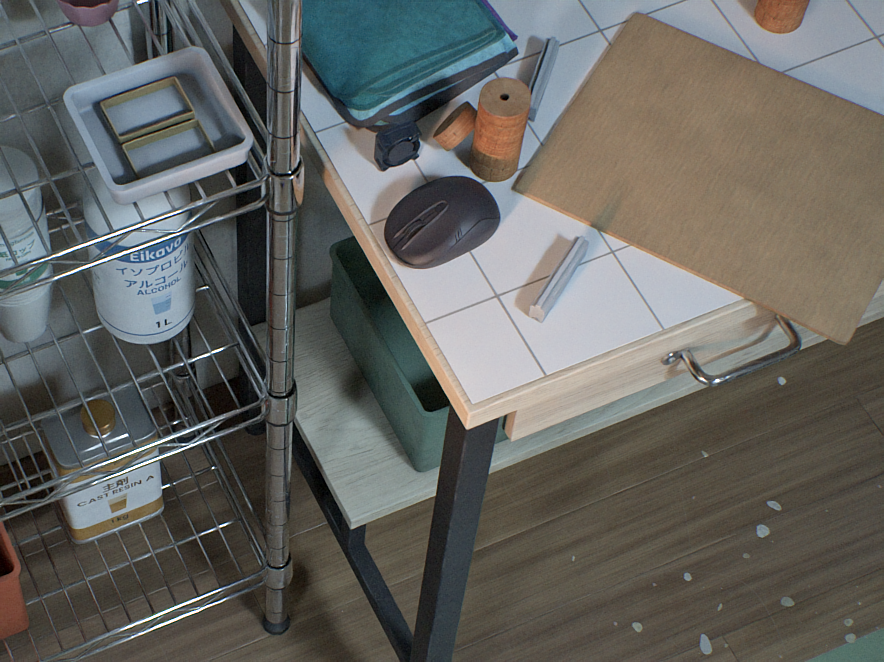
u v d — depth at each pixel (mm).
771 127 1578
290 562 2038
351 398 2048
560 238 1526
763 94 1596
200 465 2281
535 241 1524
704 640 2169
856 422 2316
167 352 2170
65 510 2001
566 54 1623
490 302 1494
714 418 2318
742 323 1559
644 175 1553
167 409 2254
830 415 2321
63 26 1552
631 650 2162
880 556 2225
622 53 1618
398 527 2240
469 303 1494
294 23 1332
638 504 2257
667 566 2216
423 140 1576
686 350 1549
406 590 2198
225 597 2046
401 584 2202
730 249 1516
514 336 1478
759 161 1560
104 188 1622
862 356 2364
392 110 1574
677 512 2252
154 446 1720
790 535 2238
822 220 1530
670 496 2263
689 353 1548
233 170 1948
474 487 1606
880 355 2365
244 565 2214
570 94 1601
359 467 2005
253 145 1487
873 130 1576
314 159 1586
